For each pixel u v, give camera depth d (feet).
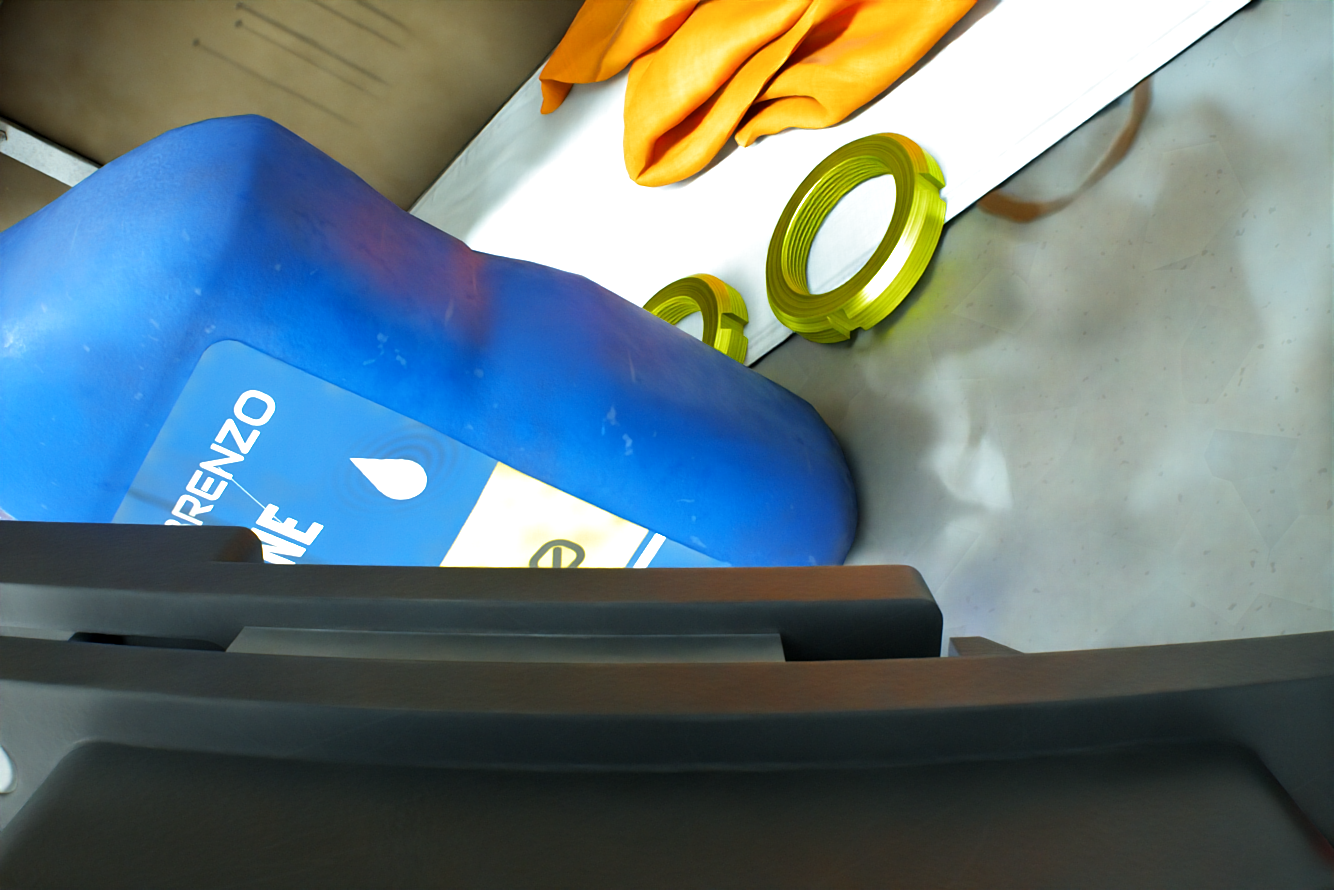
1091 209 0.807
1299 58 0.686
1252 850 0.183
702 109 1.269
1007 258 0.861
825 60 1.072
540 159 1.685
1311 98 0.669
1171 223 0.741
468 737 0.223
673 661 0.263
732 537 0.808
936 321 0.900
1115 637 0.664
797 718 0.222
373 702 0.224
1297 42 0.691
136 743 0.225
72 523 0.326
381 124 1.994
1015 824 0.200
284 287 0.629
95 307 0.601
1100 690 0.224
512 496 0.739
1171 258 0.731
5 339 0.614
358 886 0.184
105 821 0.195
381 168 2.077
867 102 1.060
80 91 1.875
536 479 0.737
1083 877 0.182
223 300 0.614
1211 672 0.228
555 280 0.792
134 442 0.657
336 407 0.671
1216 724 0.223
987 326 0.853
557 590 0.283
